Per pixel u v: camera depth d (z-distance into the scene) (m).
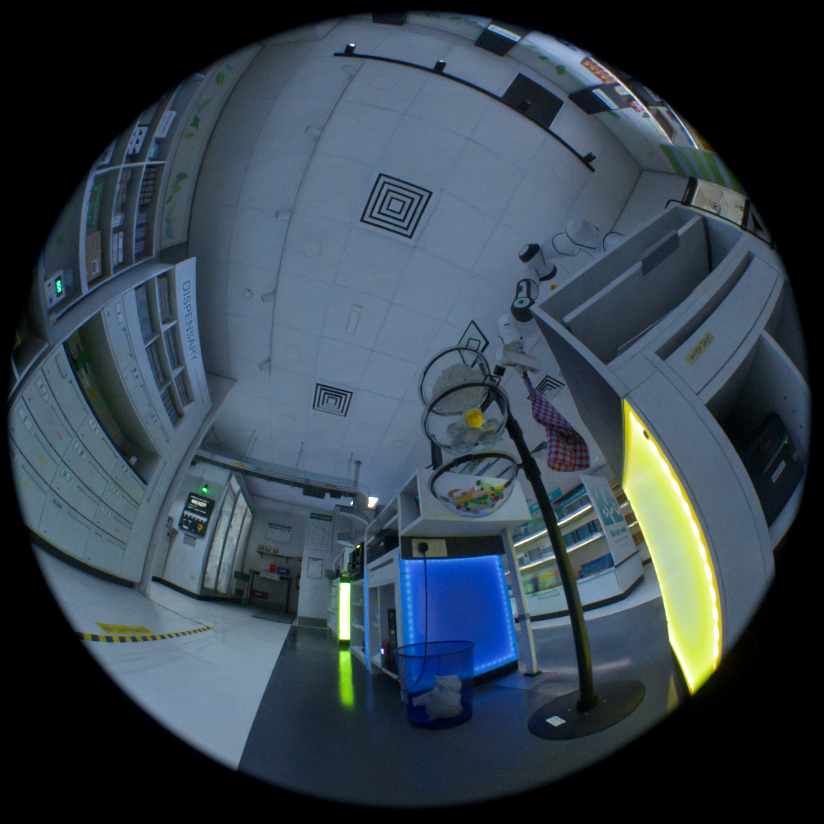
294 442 3.766
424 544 0.918
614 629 0.555
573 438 0.589
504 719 0.228
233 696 0.212
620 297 0.344
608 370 0.291
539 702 0.261
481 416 0.698
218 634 0.800
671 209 0.201
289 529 5.124
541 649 0.757
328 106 0.759
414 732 0.228
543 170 1.232
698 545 0.105
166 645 0.277
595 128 0.640
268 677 0.469
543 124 0.826
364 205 1.554
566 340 0.379
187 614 0.896
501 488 0.709
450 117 0.933
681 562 0.156
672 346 0.222
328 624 2.218
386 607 0.945
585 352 0.337
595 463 5.357
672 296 0.312
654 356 0.231
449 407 0.915
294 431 3.567
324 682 0.571
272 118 0.711
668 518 0.208
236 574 3.129
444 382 0.876
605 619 0.767
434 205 1.594
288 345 2.497
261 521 4.928
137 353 0.886
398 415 3.449
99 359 0.611
